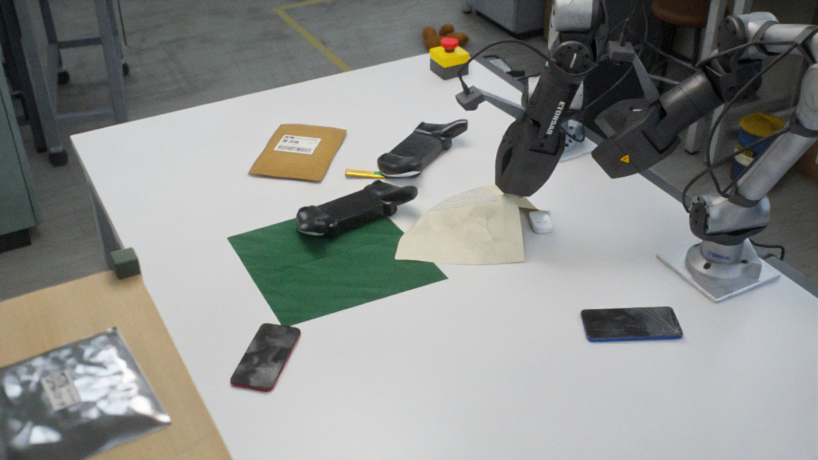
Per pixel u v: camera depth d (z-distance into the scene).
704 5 3.672
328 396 1.323
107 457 0.762
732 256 1.514
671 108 1.449
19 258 3.110
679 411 1.292
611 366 1.369
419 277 1.549
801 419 1.276
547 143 1.534
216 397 1.323
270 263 1.585
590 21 1.443
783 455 1.224
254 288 1.530
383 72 2.209
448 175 1.819
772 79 3.909
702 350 1.395
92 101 4.070
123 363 0.841
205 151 1.906
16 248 3.152
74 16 4.898
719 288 1.504
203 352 1.402
